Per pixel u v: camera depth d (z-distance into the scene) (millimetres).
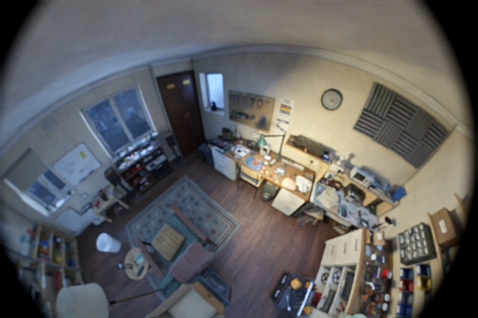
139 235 1458
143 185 2172
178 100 2218
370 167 919
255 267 1220
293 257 1252
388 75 385
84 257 774
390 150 640
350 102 833
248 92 1693
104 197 1353
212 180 2456
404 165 521
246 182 2396
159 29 399
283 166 1737
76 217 1003
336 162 1139
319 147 1370
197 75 2168
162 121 2312
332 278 692
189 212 1899
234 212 1914
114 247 1082
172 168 2555
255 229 1668
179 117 2434
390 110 507
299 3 201
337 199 1152
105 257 973
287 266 1168
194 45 994
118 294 607
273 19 389
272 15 346
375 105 619
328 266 881
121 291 664
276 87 1363
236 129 2364
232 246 1478
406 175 511
